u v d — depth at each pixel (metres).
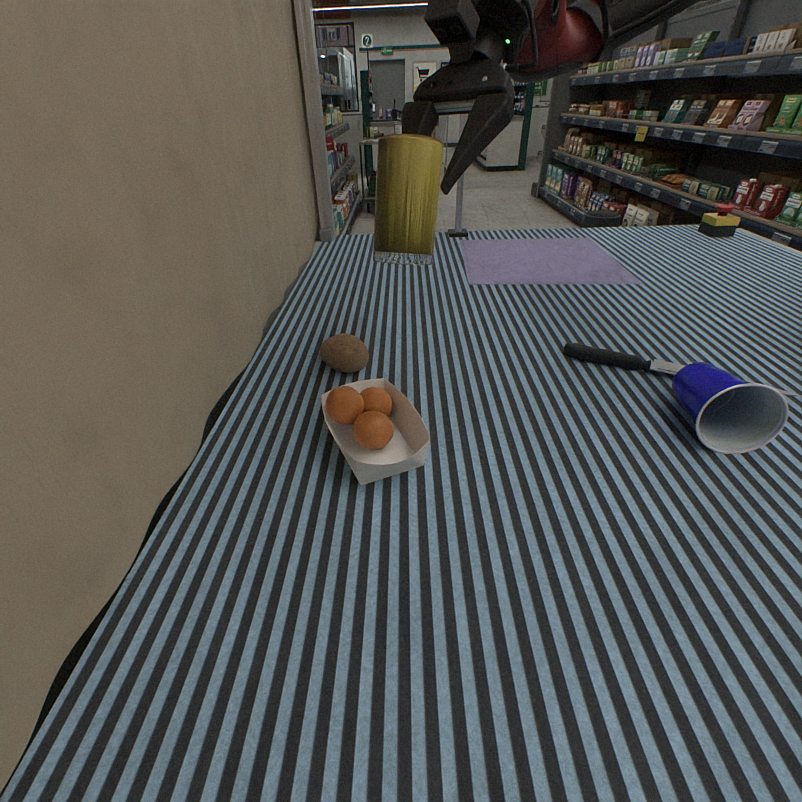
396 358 0.759
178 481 0.882
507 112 0.466
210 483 0.524
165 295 0.527
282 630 0.375
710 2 8.374
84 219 0.378
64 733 0.318
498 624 0.374
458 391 0.668
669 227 1.401
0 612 0.305
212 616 0.388
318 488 0.511
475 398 0.651
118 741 0.313
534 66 0.467
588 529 0.451
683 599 0.387
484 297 0.972
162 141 0.513
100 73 0.418
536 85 11.850
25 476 0.317
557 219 5.111
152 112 0.494
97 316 0.397
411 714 0.321
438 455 0.551
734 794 0.280
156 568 0.430
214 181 0.640
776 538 0.435
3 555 0.306
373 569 0.421
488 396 0.654
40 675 0.336
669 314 0.868
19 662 0.317
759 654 0.348
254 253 0.837
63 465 0.351
